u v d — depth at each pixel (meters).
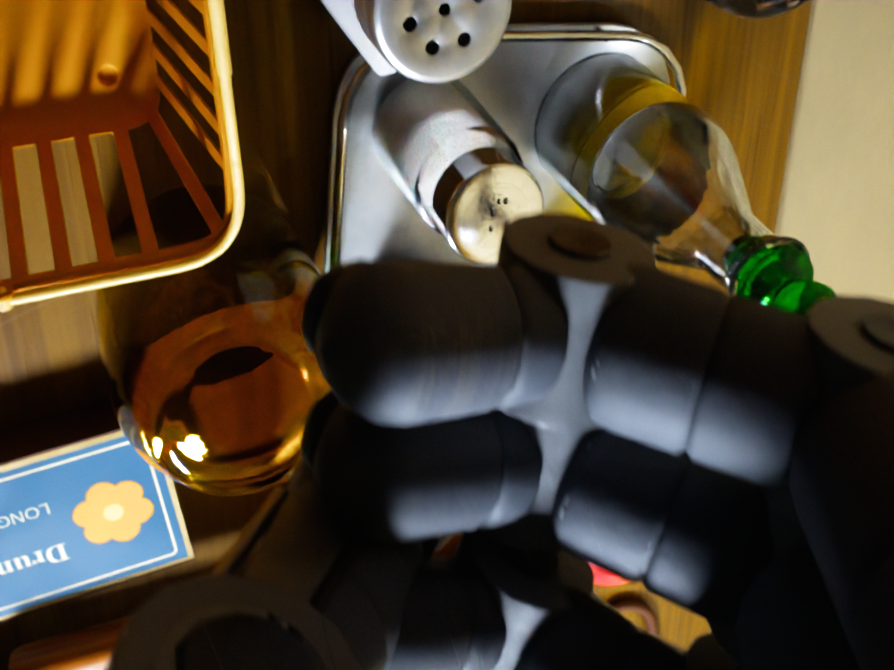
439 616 0.122
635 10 0.441
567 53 0.433
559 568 0.132
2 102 0.376
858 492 0.090
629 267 0.110
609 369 0.107
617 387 0.108
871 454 0.091
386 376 0.101
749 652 0.112
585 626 0.126
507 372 0.106
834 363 0.101
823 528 0.093
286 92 0.410
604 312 0.108
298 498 0.125
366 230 0.441
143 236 0.343
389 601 0.117
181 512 0.459
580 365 0.110
